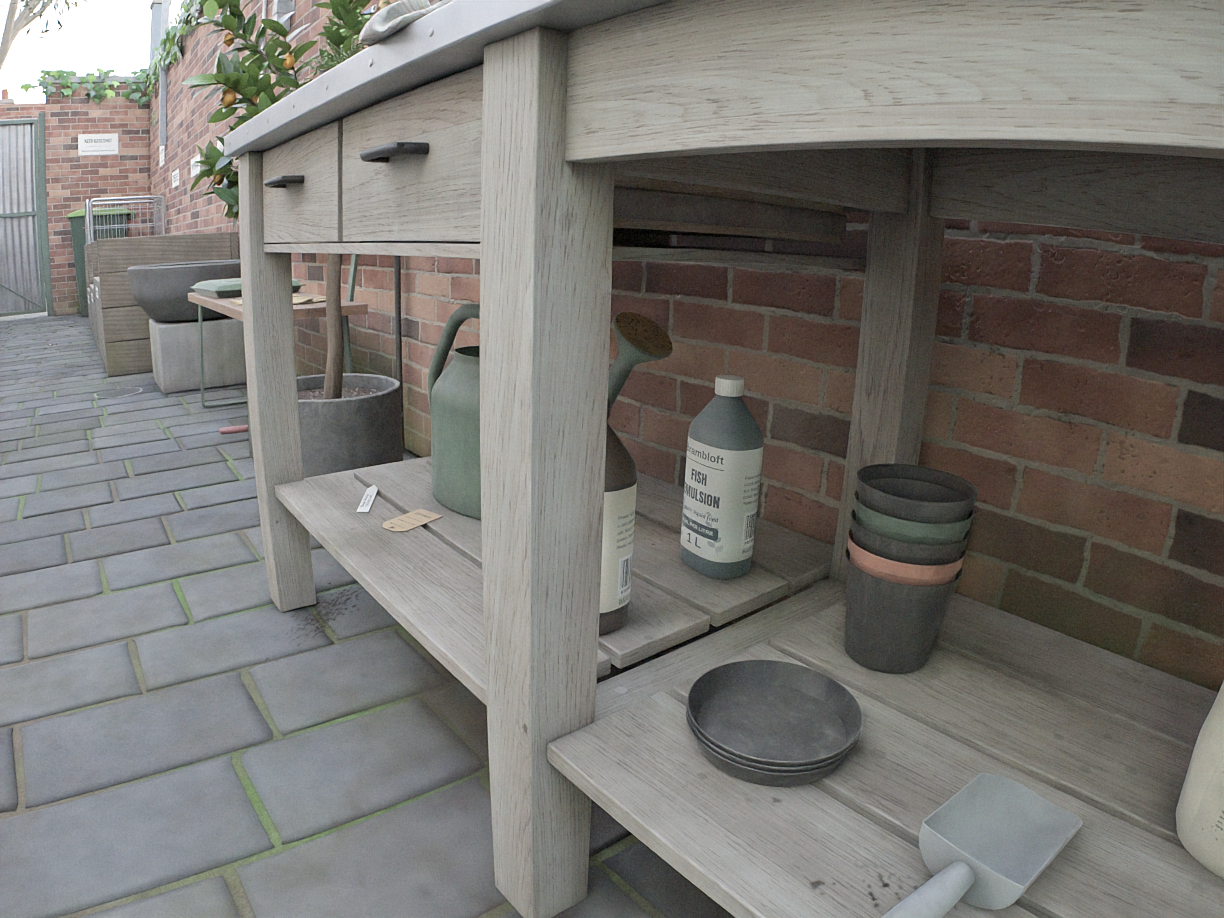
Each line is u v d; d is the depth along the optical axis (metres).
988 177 0.730
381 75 0.589
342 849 0.747
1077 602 0.800
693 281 1.242
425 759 0.913
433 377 1.232
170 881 0.670
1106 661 0.696
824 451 1.085
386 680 1.084
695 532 0.920
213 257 3.572
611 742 0.603
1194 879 0.396
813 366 1.078
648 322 0.914
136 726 0.912
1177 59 0.198
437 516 1.088
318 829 0.778
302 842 0.758
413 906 0.678
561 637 0.584
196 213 4.750
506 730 0.621
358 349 2.490
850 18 0.300
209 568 1.419
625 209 0.626
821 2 0.310
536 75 0.452
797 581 0.922
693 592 0.878
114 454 2.135
